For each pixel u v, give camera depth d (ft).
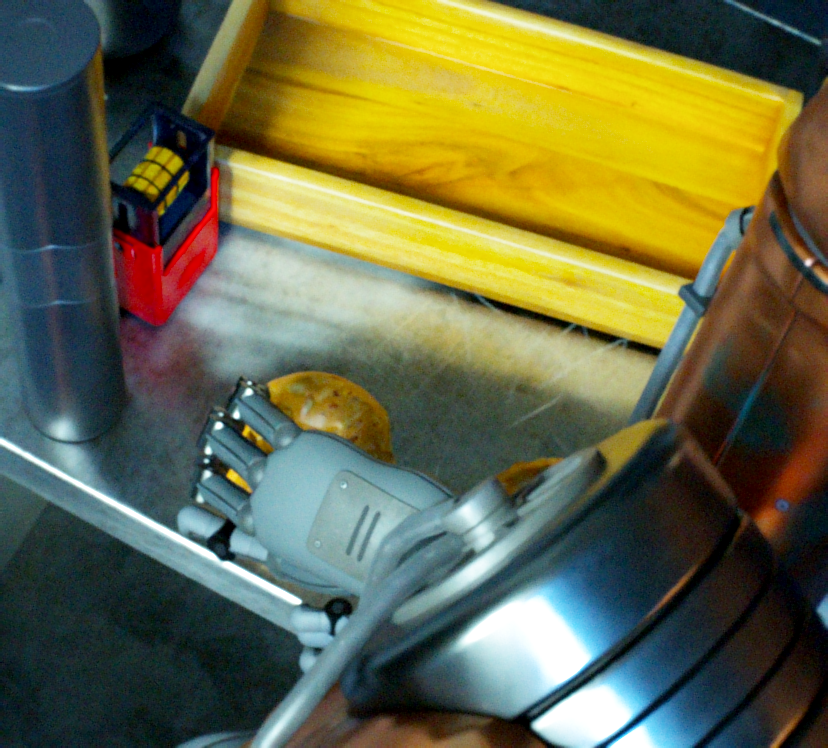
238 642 4.735
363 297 2.772
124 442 2.582
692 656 1.052
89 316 2.313
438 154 2.899
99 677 4.629
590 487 1.105
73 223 2.127
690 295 1.532
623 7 3.191
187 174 2.552
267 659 4.717
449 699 1.062
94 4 2.825
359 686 1.118
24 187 2.046
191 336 2.696
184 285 2.696
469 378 2.712
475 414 2.678
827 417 1.393
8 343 2.652
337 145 2.886
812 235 1.328
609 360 2.760
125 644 4.691
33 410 2.531
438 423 2.662
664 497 1.081
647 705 1.042
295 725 1.117
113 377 2.496
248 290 2.755
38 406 2.505
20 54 1.918
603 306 2.713
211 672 4.677
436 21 2.951
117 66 2.978
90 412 2.513
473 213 2.840
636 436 1.166
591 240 2.838
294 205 2.716
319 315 2.744
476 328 2.764
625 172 2.925
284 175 2.670
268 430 2.164
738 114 2.932
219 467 2.304
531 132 2.948
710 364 1.486
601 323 2.753
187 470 2.570
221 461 2.330
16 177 2.032
